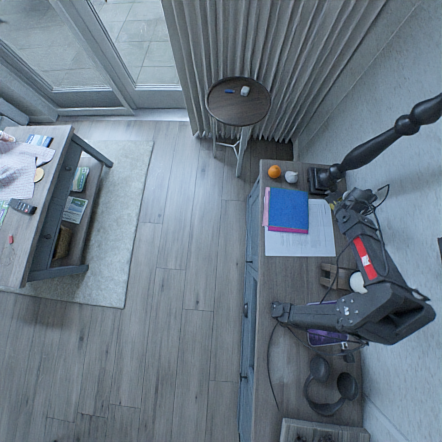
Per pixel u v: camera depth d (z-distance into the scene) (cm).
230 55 73.5
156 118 143.2
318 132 97.9
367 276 26.8
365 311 22.7
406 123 31.5
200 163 132.2
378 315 21.7
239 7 59.7
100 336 102.1
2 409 89.6
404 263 44.5
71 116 145.0
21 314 104.4
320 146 95.3
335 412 48.6
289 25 63.3
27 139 85.1
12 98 117.6
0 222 74.3
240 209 123.2
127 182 127.0
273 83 89.3
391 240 49.2
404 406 38.9
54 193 85.1
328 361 52.5
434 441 31.3
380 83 54.2
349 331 25.3
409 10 42.7
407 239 44.2
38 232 75.7
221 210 123.0
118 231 117.8
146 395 94.1
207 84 87.4
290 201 65.4
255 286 82.2
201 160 132.9
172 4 55.6
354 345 53.6
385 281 23.3
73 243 105.5
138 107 144.4
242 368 90.1
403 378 40.4
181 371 97.7
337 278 50.3
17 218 75.4
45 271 81.1
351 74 69.0
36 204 77.1
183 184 127.9
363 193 39.6
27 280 72.3
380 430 43.9
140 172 129.0
